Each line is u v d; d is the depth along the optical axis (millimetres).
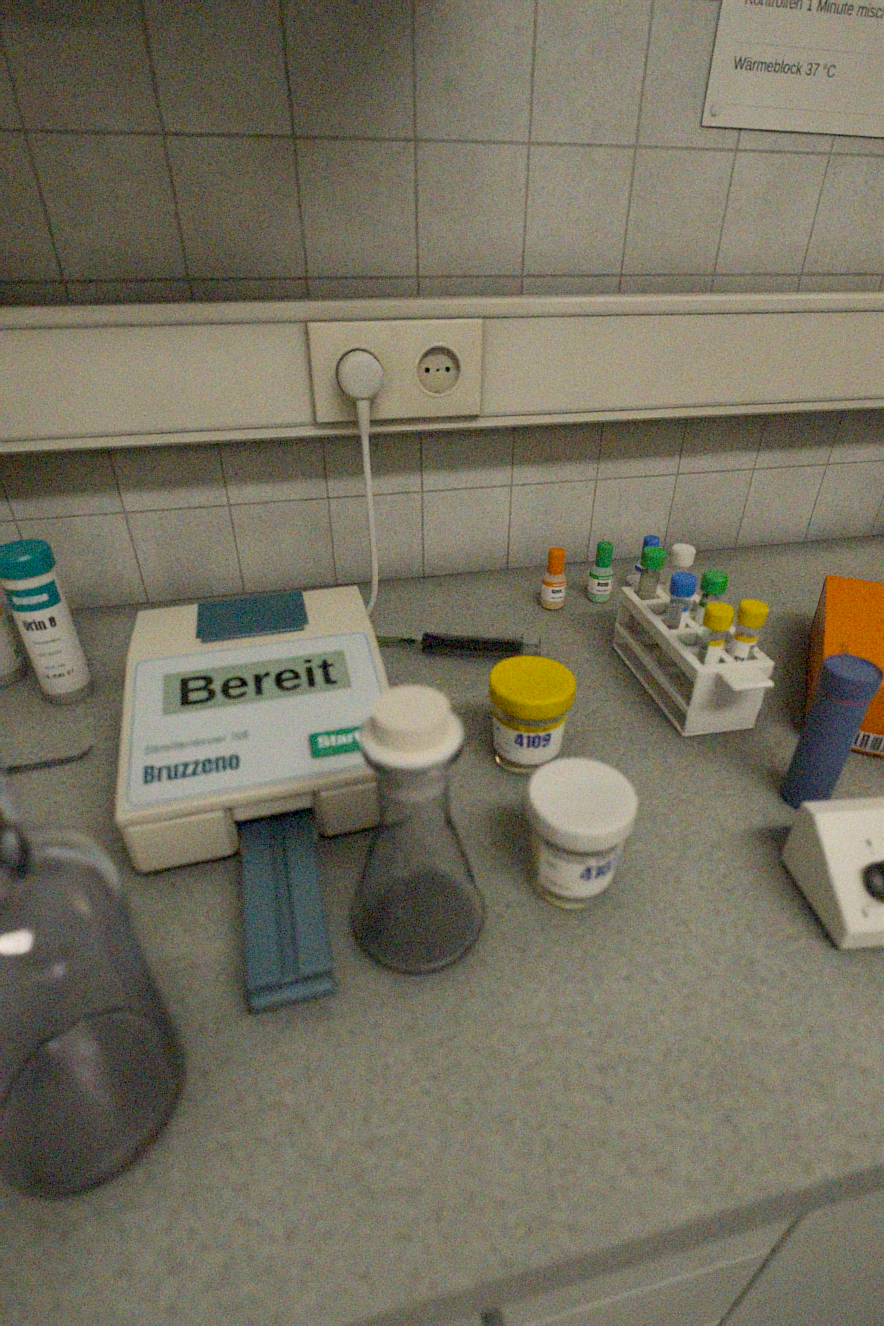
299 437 610
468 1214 265
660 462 759
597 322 612
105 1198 269
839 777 483
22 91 489
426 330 576
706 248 650
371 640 482
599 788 371
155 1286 246
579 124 575
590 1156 282
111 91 500
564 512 766
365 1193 271
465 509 738
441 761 293
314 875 379
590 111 572
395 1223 263
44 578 507
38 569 499
